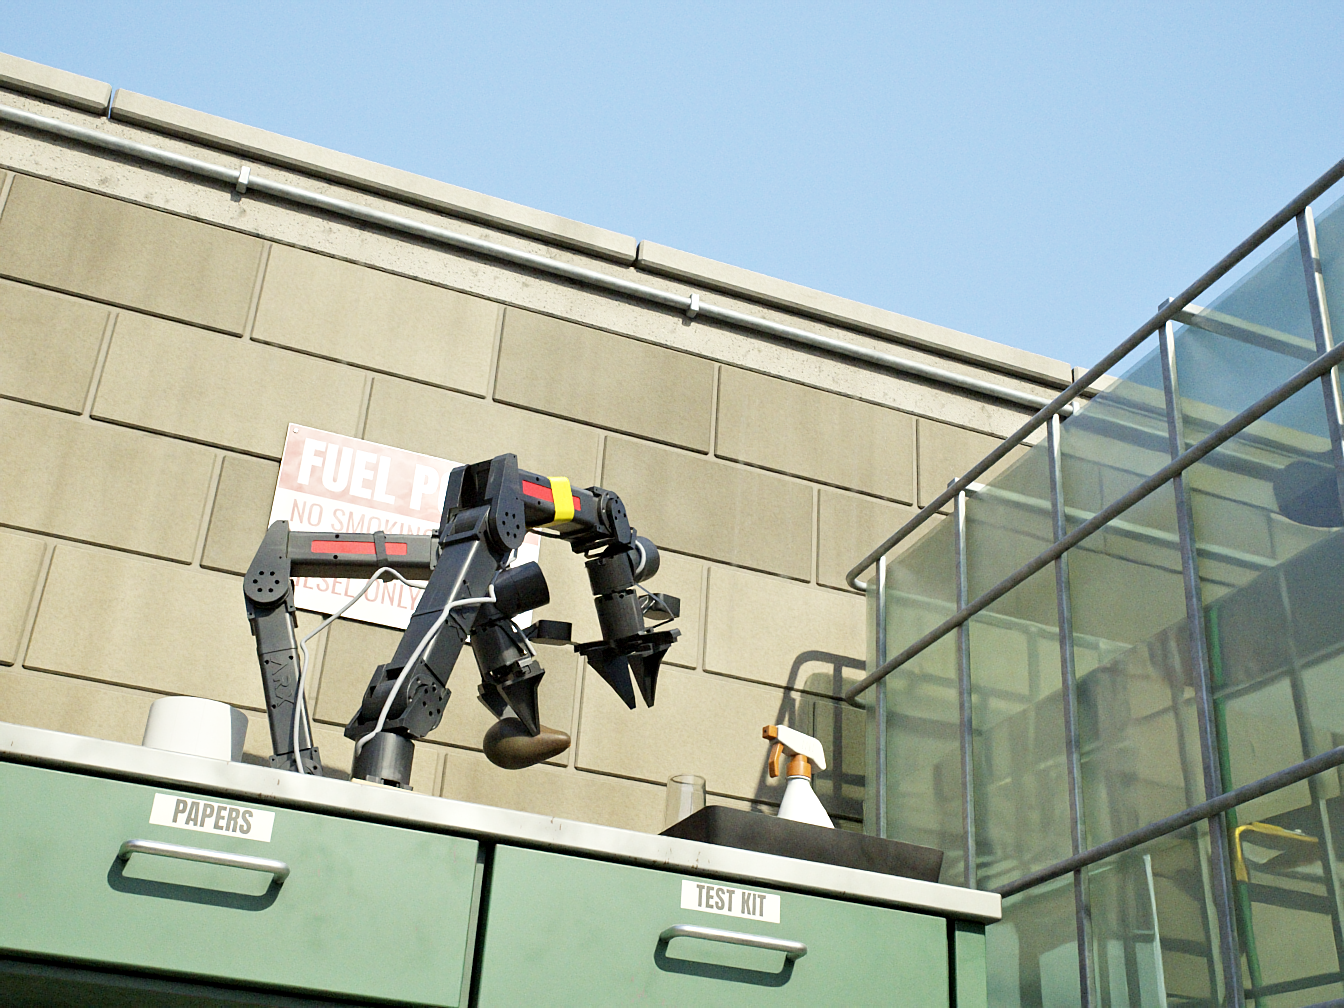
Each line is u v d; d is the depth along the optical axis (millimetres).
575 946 1566
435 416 2590
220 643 2298
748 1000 1608
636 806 2430
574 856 1606
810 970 1647
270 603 2024
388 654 2386
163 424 2407
